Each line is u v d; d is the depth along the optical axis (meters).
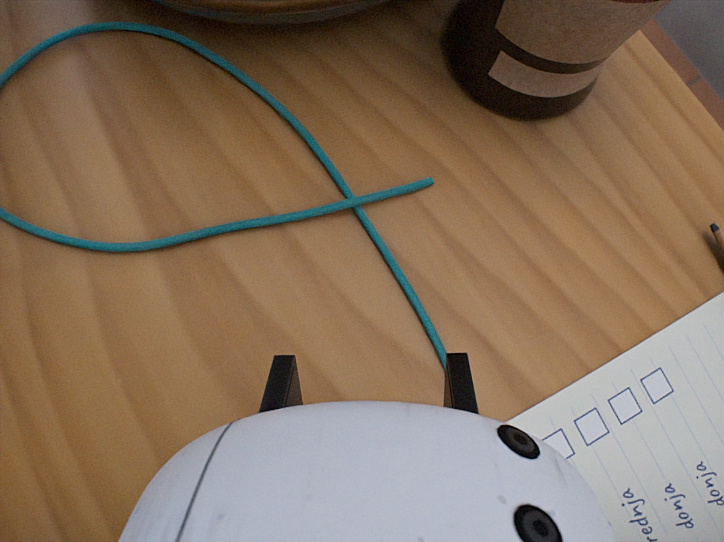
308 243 0.175
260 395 0.162
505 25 0.157
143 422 0.157
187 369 0.162
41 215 0.171
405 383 0.166
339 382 0.164
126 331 0.164
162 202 0.175
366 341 0.168
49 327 0.162
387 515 0.056
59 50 0.187
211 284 0.169
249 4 0.162
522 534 0.056
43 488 0.150
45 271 0.166
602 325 0.175
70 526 0.148
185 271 0.170
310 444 0.065
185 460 0.071
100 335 0.163
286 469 0.062
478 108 0.192
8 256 0.167
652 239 0.184
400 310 0.171
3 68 0.184
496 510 0.058
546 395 0.168
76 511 0.149
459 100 0.193
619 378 0.170
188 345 0.164
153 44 0.190
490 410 0.165
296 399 0.104
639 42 0.206
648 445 0.165
